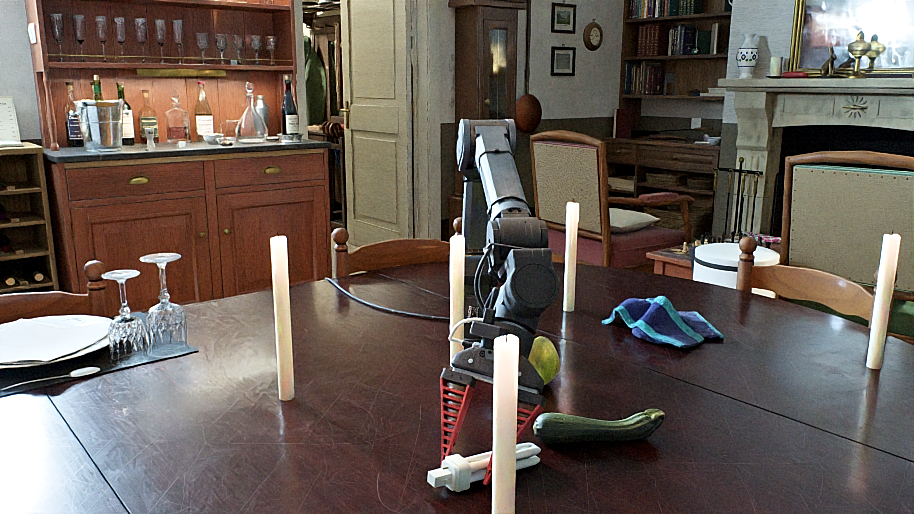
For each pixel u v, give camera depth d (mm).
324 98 6532
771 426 1032
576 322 1477
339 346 1339
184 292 3526
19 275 3330
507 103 4896
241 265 3687
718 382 1184
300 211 3834
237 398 1117
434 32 4713
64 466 918
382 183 5274
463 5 4620
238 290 3704
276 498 849
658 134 5673
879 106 4232
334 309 1556
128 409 1078
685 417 1059
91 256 3233
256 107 3936
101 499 846
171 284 3480
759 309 1567
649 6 5656
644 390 1152
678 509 830
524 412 878
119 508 828
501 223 940
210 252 3570
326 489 869
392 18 4893
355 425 1031
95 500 844
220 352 1307
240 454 949
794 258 2967
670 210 5975
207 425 1029
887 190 2655
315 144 3791
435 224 4996
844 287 1596
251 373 1213
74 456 943
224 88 3917
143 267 3385
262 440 987
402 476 898
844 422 1045
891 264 1199
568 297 1540
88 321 1401
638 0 5719
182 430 1014
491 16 4686
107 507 830
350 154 5570
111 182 3233
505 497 703
